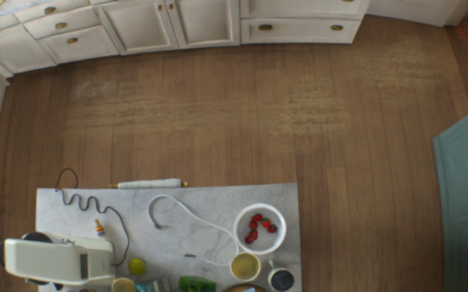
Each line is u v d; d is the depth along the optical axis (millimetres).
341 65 2458
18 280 2079
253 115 2371
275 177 2246
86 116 2424
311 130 2325
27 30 1950
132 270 1174
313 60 2476
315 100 2385
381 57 2471
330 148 2285
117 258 1253
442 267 1996
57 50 2268
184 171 2281
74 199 1325
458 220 1888
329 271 2056
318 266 2070
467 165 1805
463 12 2341
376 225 2123
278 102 2391
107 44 2274
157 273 1233
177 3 1930
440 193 2148
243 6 1982
